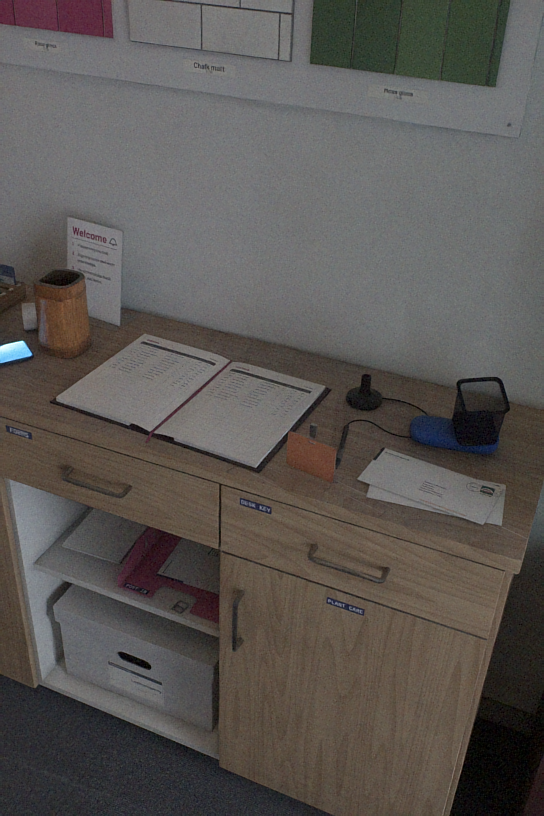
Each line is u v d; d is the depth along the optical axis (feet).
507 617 6.398
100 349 5.801
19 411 5.136
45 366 5.580
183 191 5.712
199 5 4.954
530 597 6.218
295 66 4.932
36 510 6.032
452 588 4.478
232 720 5.858
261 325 5.992
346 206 5.295
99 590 6.004
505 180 4.829
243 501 4.779
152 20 5.114
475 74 4.536
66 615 6.369
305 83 4.957
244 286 5.889
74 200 6.112
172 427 4.993
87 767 6.467
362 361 5.803
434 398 5.443
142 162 5.729
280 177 5.378
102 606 6.394
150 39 5.179
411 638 4.780
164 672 6.262
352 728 5.379
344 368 5.720
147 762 6.523
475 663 4.677
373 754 5.423
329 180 5.255
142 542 6.171
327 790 5.814
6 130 6.049
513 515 4.484
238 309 6.004
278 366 5.706
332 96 4.931
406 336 5.573
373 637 4.898
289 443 4.697
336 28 4.707
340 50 4.757
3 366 5.558
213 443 4.870
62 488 5.365
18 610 6.260
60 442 5.158
